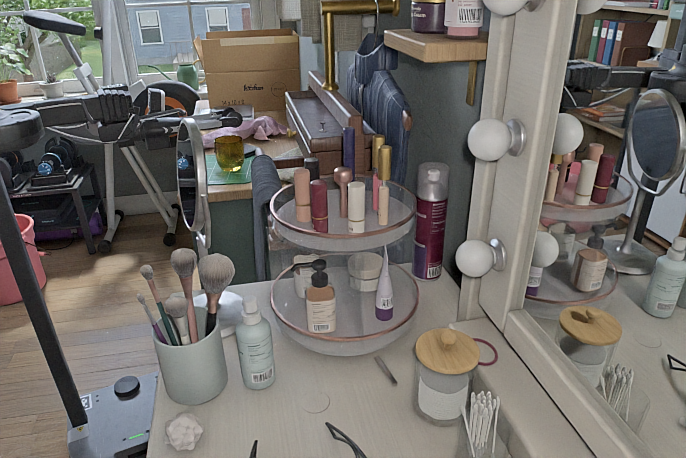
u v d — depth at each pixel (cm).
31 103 94.6
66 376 123.1
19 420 151.8
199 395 59.9
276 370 65.9
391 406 60.1
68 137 103.0
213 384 60.5
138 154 251.8
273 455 54.1
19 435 146.6
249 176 133.3
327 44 92.0
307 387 63.1
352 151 69.4
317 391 62.5
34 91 251.7
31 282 109.9
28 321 197.0
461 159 81.6
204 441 55.8
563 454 48.2
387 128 85.9
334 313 67.7
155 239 257.9
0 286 201.6
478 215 61.4
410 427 57.2
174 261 58.8
